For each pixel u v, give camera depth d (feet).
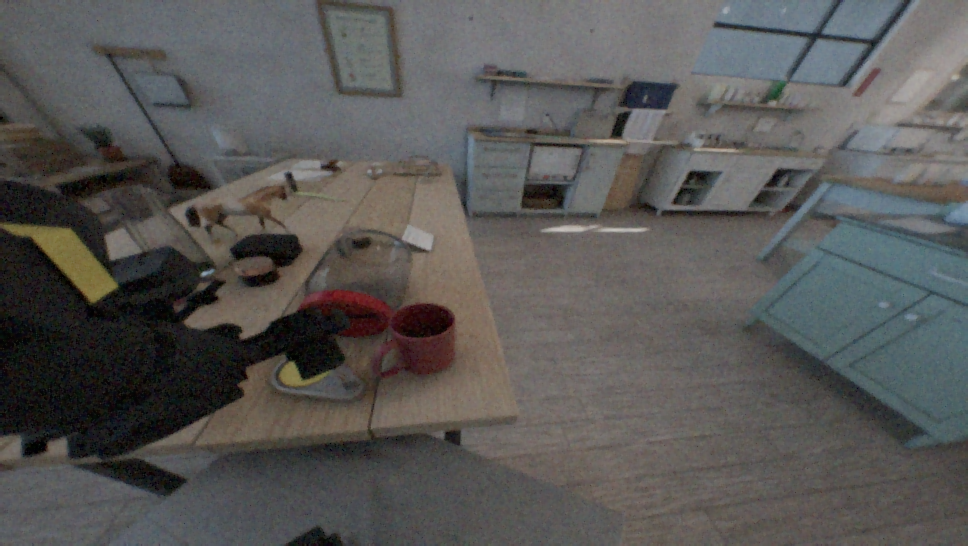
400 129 8.663
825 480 3.025
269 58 7.233
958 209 3.561
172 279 0.583
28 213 0.379
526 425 3.370
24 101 7.146
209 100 7.663
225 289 1.826
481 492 1.144
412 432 1.188
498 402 1.239
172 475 2.541
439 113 8.495
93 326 0.367
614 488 2.857
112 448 0.575
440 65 7.727
